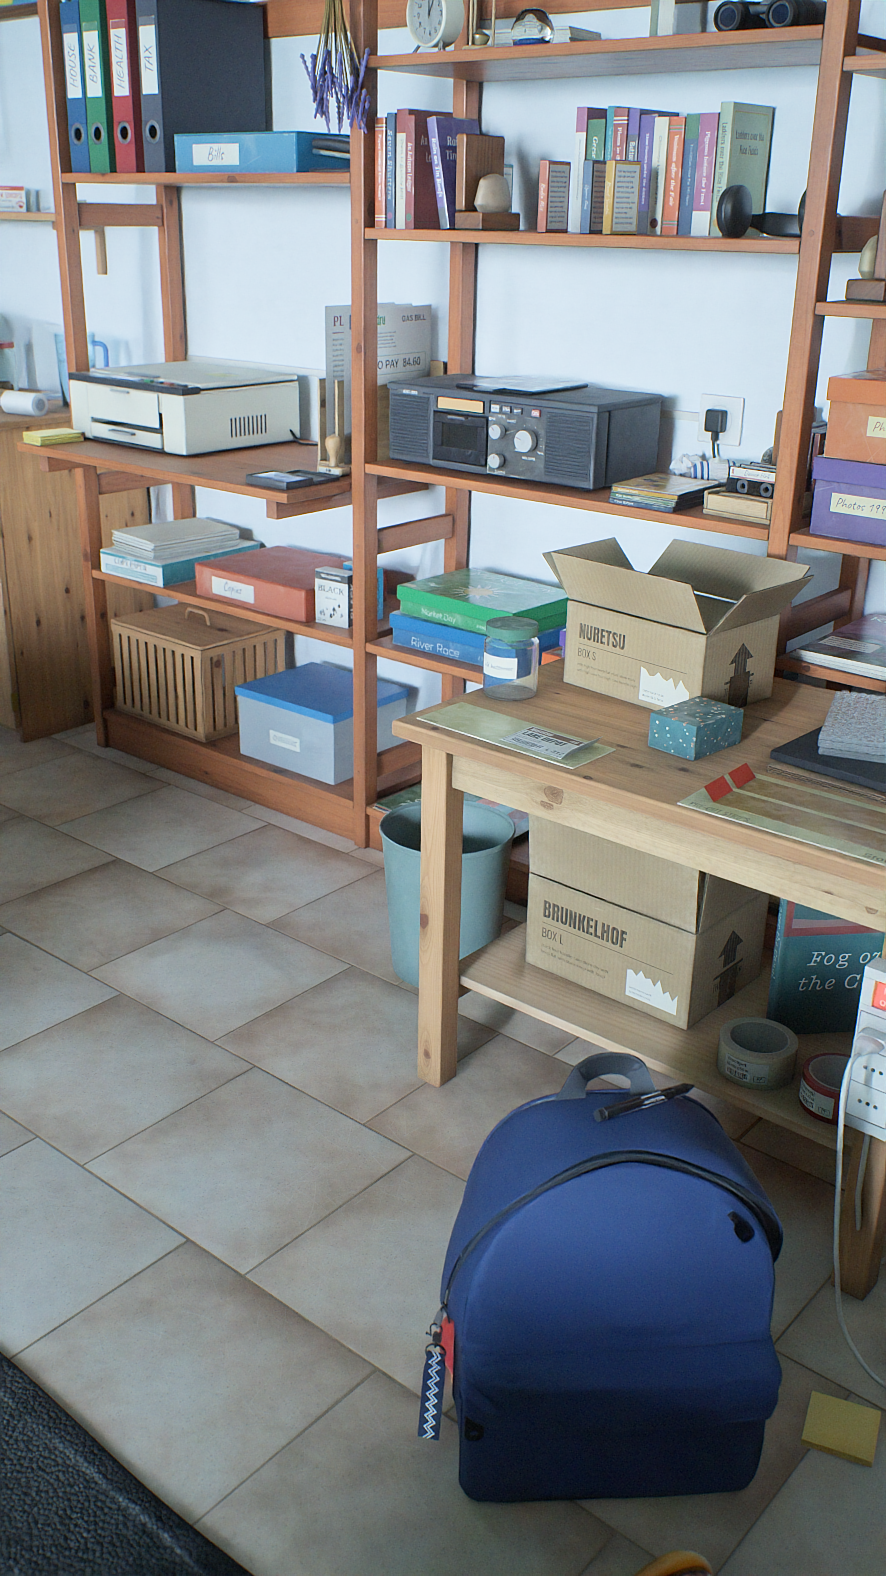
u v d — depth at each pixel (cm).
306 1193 190.7
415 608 270.9
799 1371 162.7
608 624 201.2
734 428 246.7
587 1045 225.7
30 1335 166.0
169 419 287.4
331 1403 157.3
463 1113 208.2
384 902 271.1
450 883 201.9
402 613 273.2
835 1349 166.0
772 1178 195.3
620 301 255.6
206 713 319.4
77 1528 141.3
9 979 241.9
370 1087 213.9
